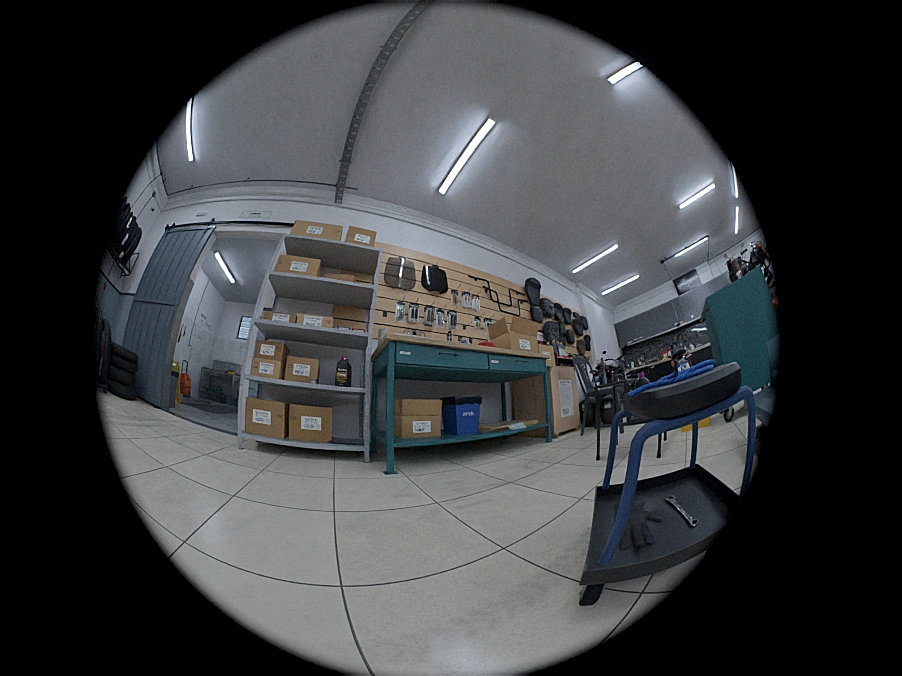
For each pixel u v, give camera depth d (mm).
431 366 1420
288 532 330
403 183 2215
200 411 1552
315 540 340
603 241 2851
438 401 1526
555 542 325
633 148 1001
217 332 4029
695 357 2311
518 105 1092
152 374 697
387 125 1406
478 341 2550
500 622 104
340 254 1814
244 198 1645
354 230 1855
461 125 1439
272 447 1210
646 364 3695
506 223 2869
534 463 1136
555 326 3125
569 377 2200
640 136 761
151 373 691
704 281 2203
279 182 1774
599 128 1006
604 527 230
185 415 1035
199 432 825
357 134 1381
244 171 1351
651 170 1131
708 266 1960
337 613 106
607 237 2730
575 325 3675
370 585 217
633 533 154
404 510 632
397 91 1007
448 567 303
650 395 192
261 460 857
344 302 1892
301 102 831
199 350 3135
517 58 502
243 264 3135
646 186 1432
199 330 3088
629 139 913
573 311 3977
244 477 558
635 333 4343
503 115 1254
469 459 1446
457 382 2296
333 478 889
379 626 98
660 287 3705
